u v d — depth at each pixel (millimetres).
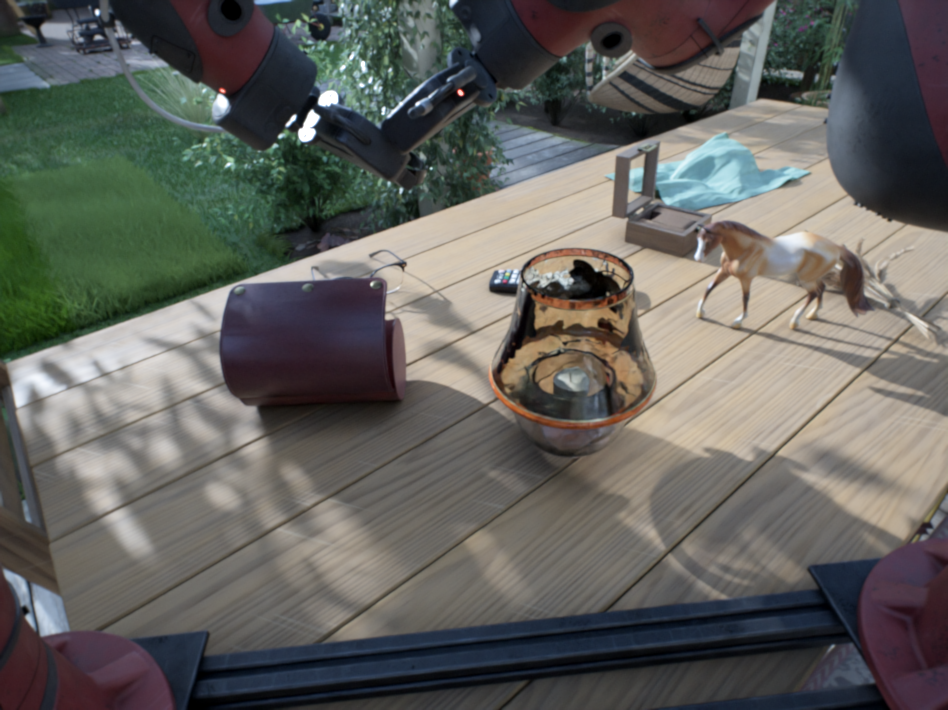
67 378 771
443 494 579
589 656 417
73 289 2410
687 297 859
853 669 654
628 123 4041
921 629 392
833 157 369
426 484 591
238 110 550
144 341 836
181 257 2626
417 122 533
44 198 3443
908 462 583
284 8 7997
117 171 3669
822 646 438
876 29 330
